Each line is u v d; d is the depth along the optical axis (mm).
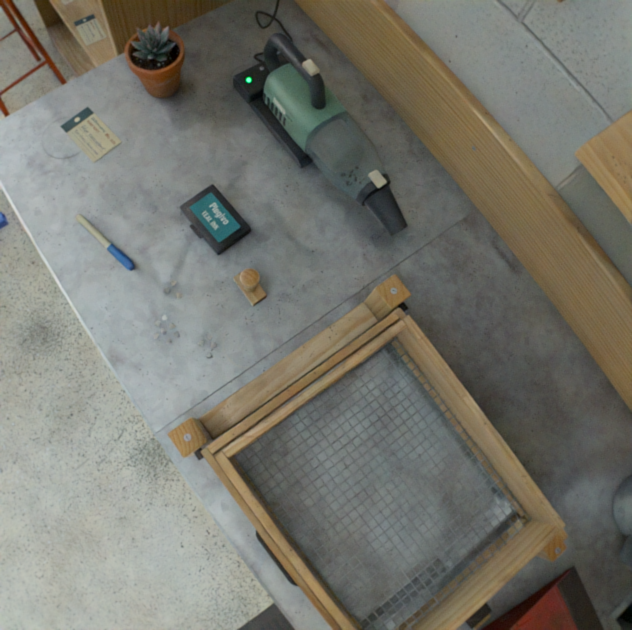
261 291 794
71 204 810
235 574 1513
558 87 626
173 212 827
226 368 776
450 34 728
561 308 857
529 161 745
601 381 845
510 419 809
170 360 769
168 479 1560
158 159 847
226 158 862
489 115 757
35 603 1414
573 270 777
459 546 728
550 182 743
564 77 609
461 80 771
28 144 827
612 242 704
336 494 747
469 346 831
